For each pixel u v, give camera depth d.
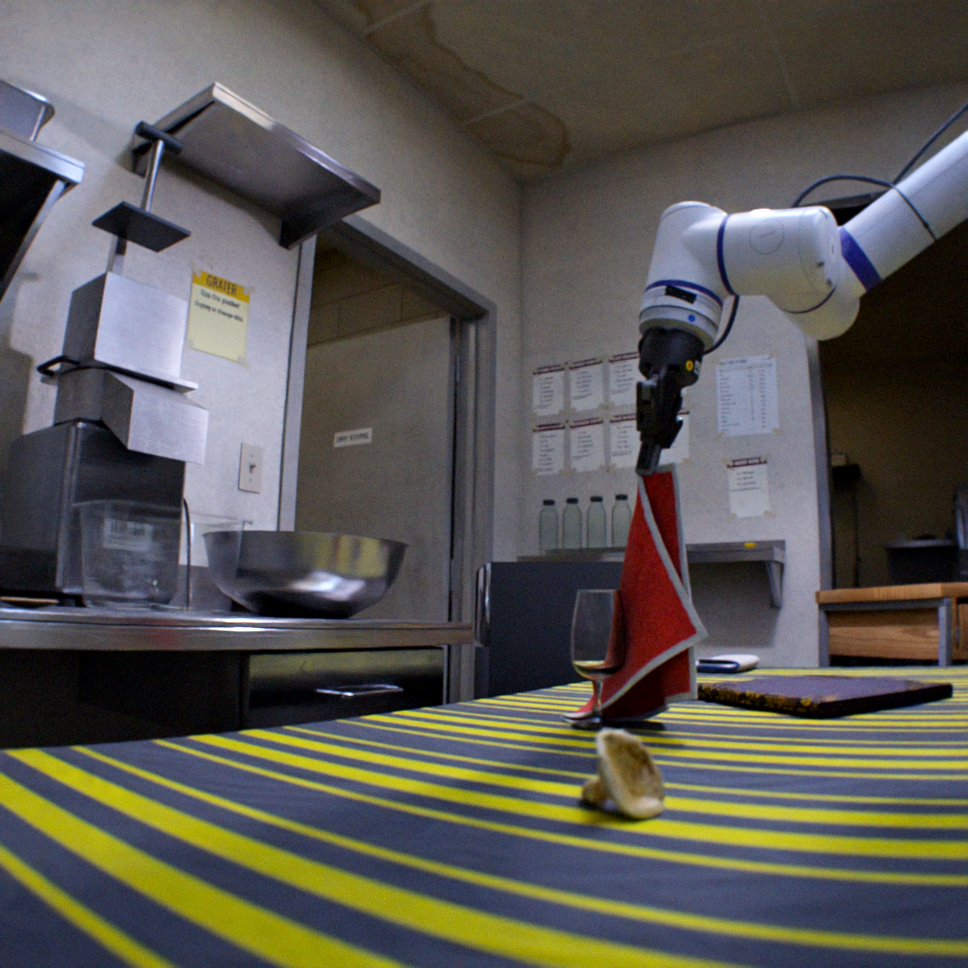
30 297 1.315
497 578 1.774
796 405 2.346
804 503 2.291
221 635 0.944
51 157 1.032
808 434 2.312
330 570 1.242
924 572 6.019
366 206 1.795
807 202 2.395
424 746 0.678
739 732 0.749
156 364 1.231
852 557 6.418
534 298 2.995
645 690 0.865
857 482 6.482
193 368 1.656
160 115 1.579
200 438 1.161
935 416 6.127
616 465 2.690
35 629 0.729
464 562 2.666
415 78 2.425
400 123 2.390
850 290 0.855
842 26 1.965
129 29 1.491
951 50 1.951
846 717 0.814
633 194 2.799
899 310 5.169
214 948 0.236
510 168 2.990
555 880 0.327
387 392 2.920
